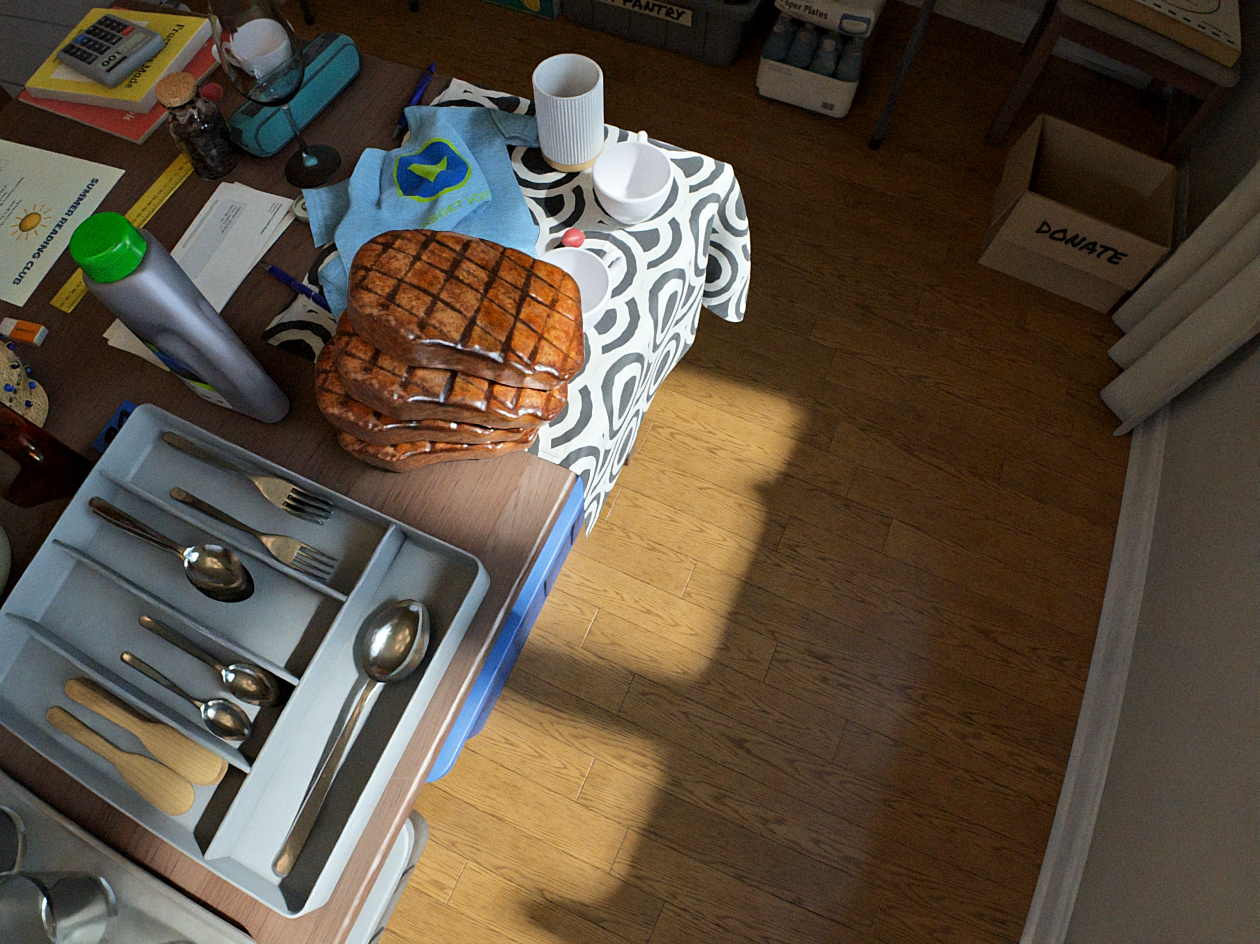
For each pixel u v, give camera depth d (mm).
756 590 1413
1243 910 761
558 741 1310
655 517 1470
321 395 618
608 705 1333
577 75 788
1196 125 1513
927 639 1374
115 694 615
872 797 1268
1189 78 1440
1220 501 1173
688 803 1269
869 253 1718
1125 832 1070
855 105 1910
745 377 1591
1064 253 1545
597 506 858
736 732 1314
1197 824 922
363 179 811
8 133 895
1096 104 1933
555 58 766
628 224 811
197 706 599
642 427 1547
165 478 694
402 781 595
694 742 1308
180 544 668
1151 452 1449
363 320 545
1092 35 1484
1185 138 1553
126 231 537
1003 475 1501
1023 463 1511
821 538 1452
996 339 1627
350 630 631
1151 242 1432
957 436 1535
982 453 1520
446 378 592
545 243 801
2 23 1442
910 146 1853
